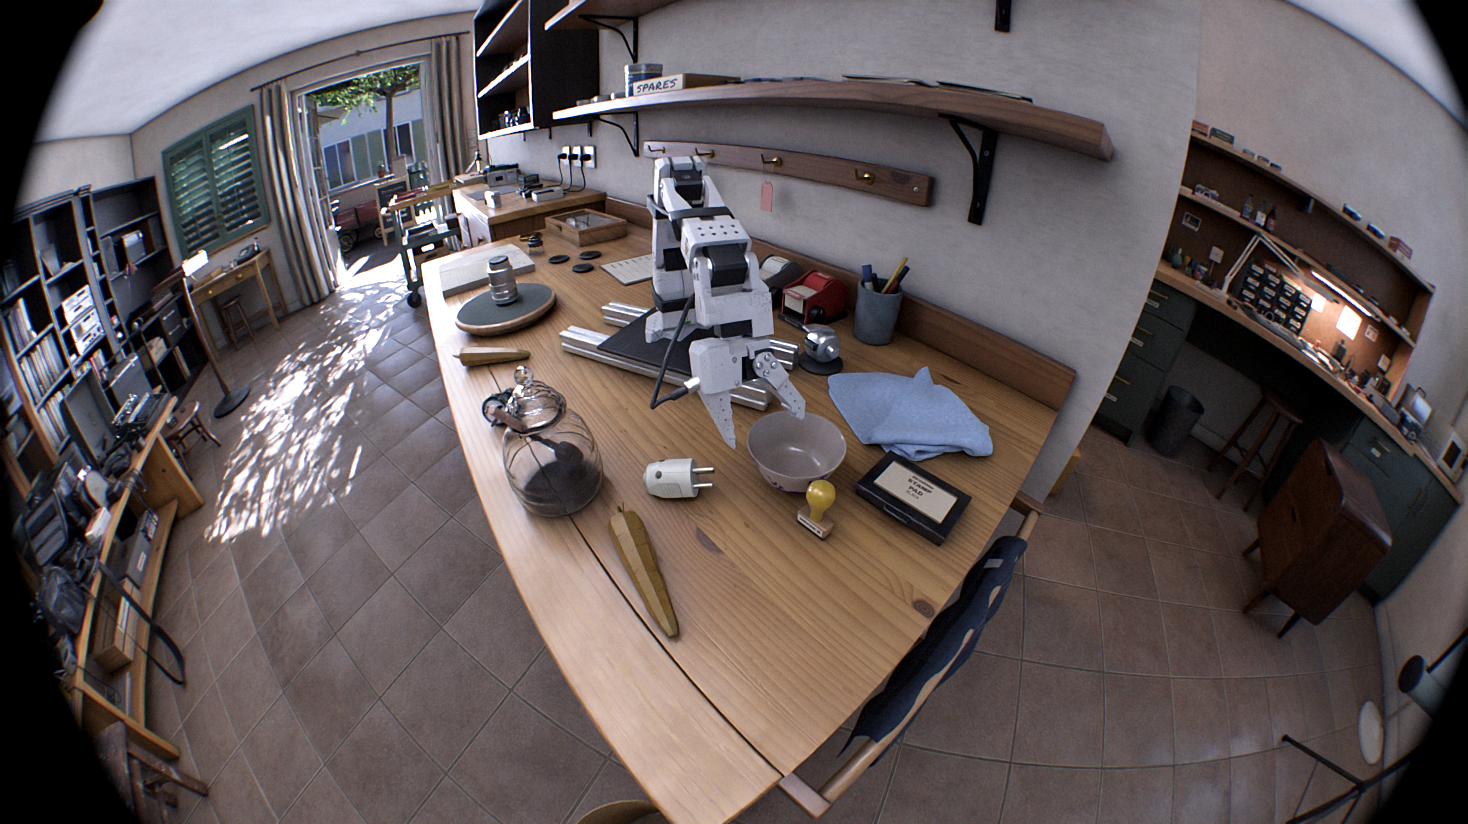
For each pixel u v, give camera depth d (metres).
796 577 0.344
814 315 0.693
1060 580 1.081
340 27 1.690
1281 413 0.930
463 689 0.750
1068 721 0.698
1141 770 0.497
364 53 2.138
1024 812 0.524
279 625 0.660
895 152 0.623
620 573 0.337
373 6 1.655
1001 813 0.540
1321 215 0.697
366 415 1.580
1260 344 1.195
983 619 0.385
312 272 2.714
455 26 2.641
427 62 2.713
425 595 0.946
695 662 0.276
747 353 0.358
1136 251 0.402
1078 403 0.536
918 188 0.602
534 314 0.692
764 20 0.678
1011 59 0.419
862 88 0.417
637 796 0.623
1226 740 0.423
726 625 0.304
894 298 0.639
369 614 0.834
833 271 0.793
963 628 0.376
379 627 0.813
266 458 1.208
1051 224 0.484
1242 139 0.958
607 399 0.540
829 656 0.283
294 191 2.187
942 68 0.499
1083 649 0.866
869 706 0.345
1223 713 0.503
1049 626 0.954
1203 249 1.366
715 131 0.910
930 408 0.513
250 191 1.854
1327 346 0.833
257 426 1.366
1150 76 0.289
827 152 0.720
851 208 0.733
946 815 0.567
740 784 0.200
